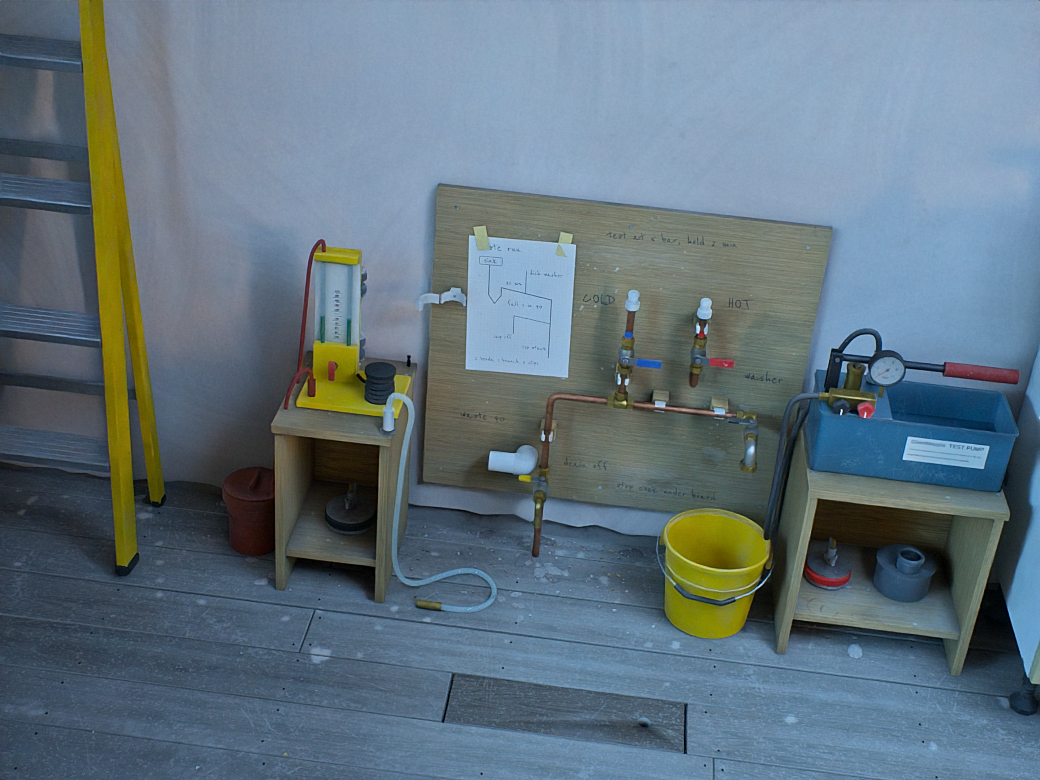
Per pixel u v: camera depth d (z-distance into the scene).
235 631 2.922
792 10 2.659
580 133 2.813
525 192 2.883
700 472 3.127
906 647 3.034
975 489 2.818
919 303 2.908
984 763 2.754
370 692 2.798
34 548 3.104
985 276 2.866
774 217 2.854
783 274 2.888
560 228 2.891
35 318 2.881
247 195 2.949
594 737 2.739
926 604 2.998
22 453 2.946
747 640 3.015
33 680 2.758
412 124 2.840
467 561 3.177
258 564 3.114
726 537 3.091
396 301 3.028
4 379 3.136
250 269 3.028
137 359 3.064
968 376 2.777
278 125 2.870
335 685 2.808
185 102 2.867
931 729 2.825
